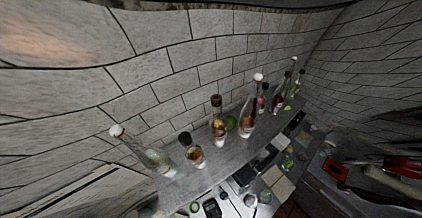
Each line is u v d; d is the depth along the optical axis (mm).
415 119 655
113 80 195
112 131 145
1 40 133
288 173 771
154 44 205
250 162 748
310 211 952
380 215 603
